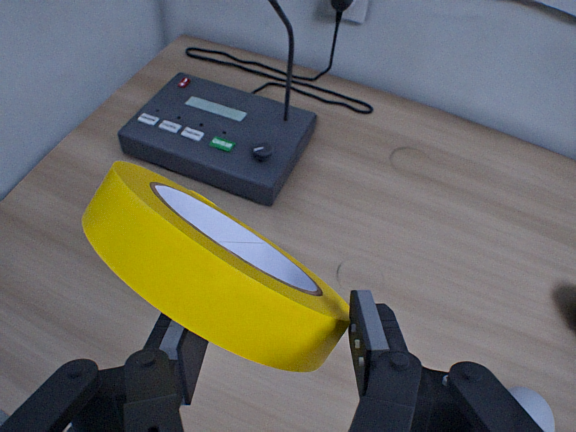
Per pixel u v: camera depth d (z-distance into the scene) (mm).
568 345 514
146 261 120
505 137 763
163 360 111
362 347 124
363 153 700
